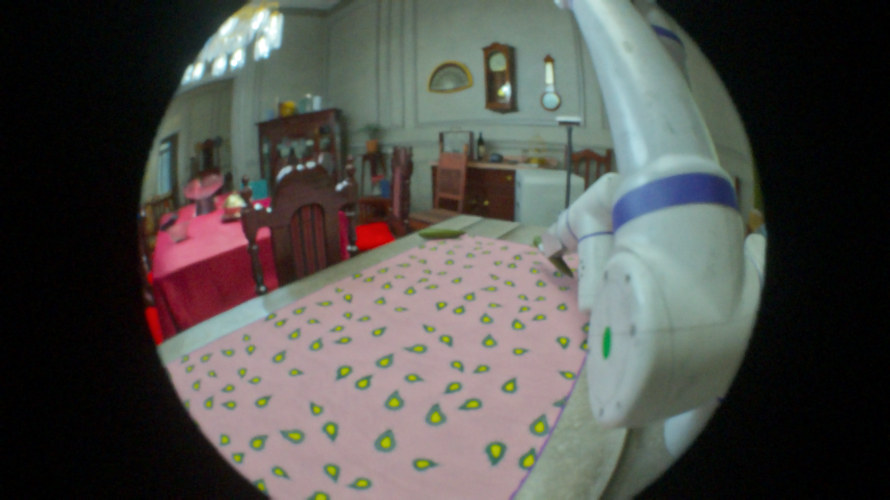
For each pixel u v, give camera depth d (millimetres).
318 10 3875
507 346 542
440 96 3391
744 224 1776
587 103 2508
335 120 3734
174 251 982
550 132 2812
